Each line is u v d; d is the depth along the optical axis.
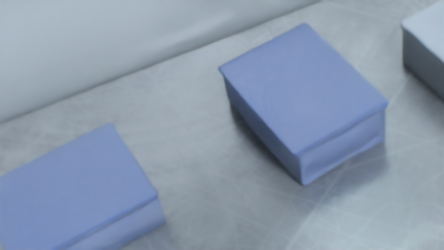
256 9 0.440
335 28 0.433
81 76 0.427
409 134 0.383
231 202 0.373
